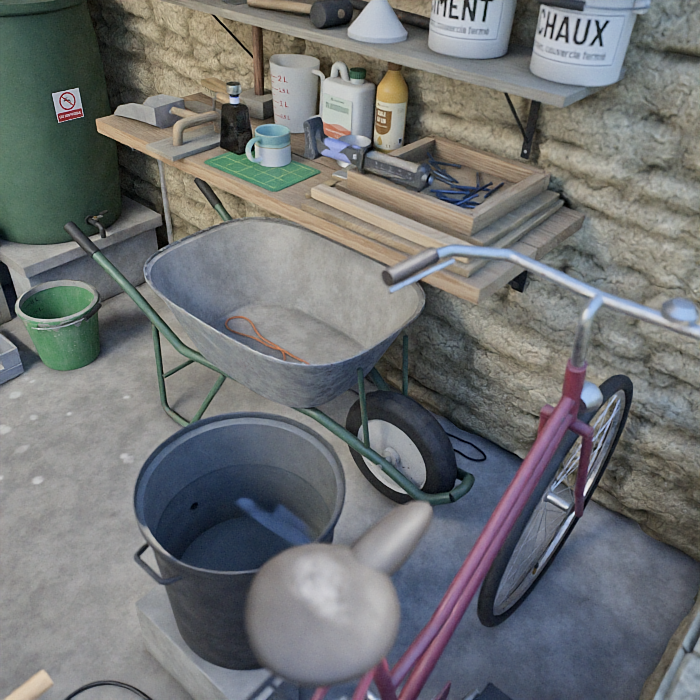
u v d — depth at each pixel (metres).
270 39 2.107
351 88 1.819
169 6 2.335
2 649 1.655
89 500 2.028
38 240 2.602
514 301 1.940
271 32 2.098
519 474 1.224
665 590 1.866
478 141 1.805
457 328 2.136
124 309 2.827
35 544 1.896
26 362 2.525
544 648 1.716
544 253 1.560
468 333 2.110
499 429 2.225
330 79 1.866
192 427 1.453
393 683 1.133
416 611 1.782
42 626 1.706
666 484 1.891
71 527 1.947
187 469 1.480
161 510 1.428
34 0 2.177
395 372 2.456
